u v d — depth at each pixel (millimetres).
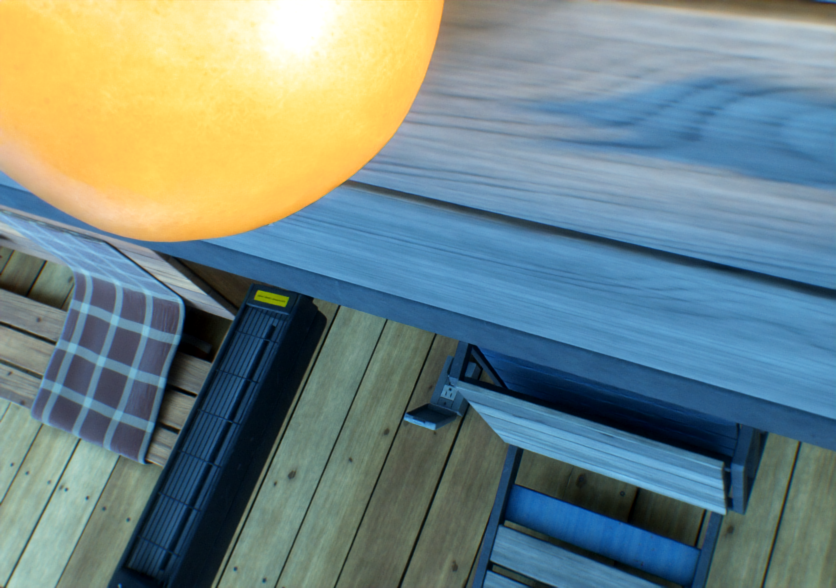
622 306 254
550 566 1693
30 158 98
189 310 2365
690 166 172
